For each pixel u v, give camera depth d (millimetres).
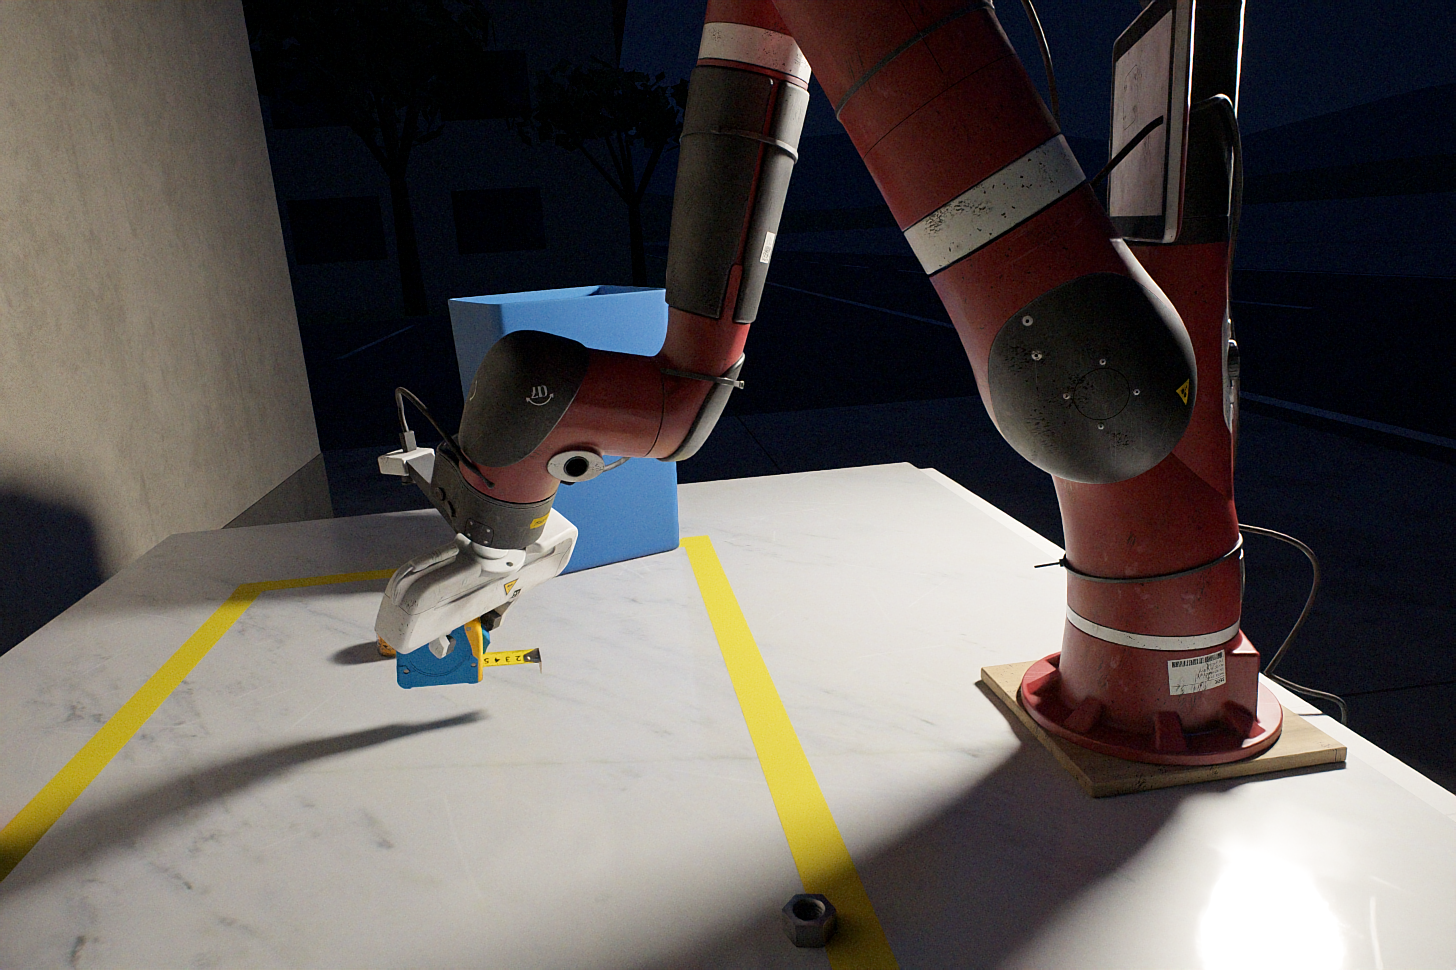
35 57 1770
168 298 2220
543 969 603
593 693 968
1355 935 589
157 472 2088
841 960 595
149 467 2054
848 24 545
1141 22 714
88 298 1874
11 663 1138
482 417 734
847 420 6086
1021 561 1261
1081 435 579
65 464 1743
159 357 2147
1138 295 562
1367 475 4183
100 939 656
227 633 1188
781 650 1040
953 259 569
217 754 895
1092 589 797
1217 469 760
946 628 1069
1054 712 828
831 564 1295
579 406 739
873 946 604
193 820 790
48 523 1674
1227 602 769
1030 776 777
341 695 999
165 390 2161
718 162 734
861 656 1013
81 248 1866
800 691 945
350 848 739
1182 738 763
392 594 771
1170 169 626
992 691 920
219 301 2514
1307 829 690
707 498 1659
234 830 773
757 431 5926
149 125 2206
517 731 902
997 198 543
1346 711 855
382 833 756
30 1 1770
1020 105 543
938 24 532
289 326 3053
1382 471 4228
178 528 2161
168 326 2206
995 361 587
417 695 988
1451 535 3396
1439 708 2271
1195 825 702
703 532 1471
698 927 631
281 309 2992
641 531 1359
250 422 2649
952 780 778
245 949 638
